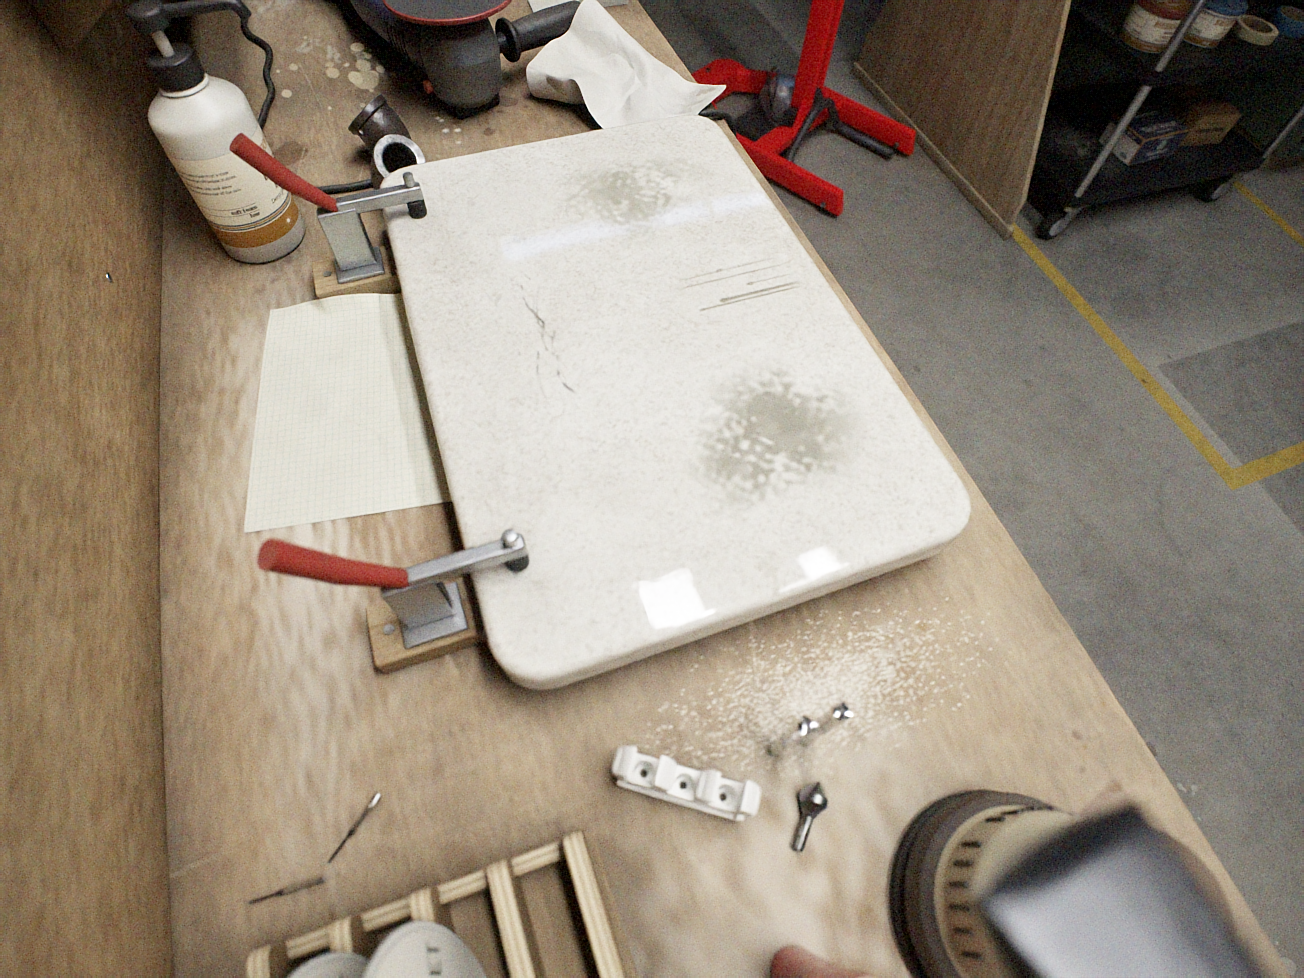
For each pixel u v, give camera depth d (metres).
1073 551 1.456
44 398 0.365
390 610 0.412
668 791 0.369
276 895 0.349
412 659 0.405
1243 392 1.703
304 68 0.739
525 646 0.365
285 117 0.692
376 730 0.395
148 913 0.325
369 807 0.371
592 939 0.306
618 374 0.460
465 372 0.457
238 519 0.460
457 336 0.472
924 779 0.392
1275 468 1.587
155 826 0.352
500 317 0.482
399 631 0.405
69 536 0.354
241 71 0.735
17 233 0.378
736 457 0.430
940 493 0.422
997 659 0.430
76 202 0.456
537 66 0.683
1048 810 0.329
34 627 0.309
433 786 0.382
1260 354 1.774
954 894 0.318
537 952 0.327
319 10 0.806
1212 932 0.095
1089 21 1.608
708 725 0.404
